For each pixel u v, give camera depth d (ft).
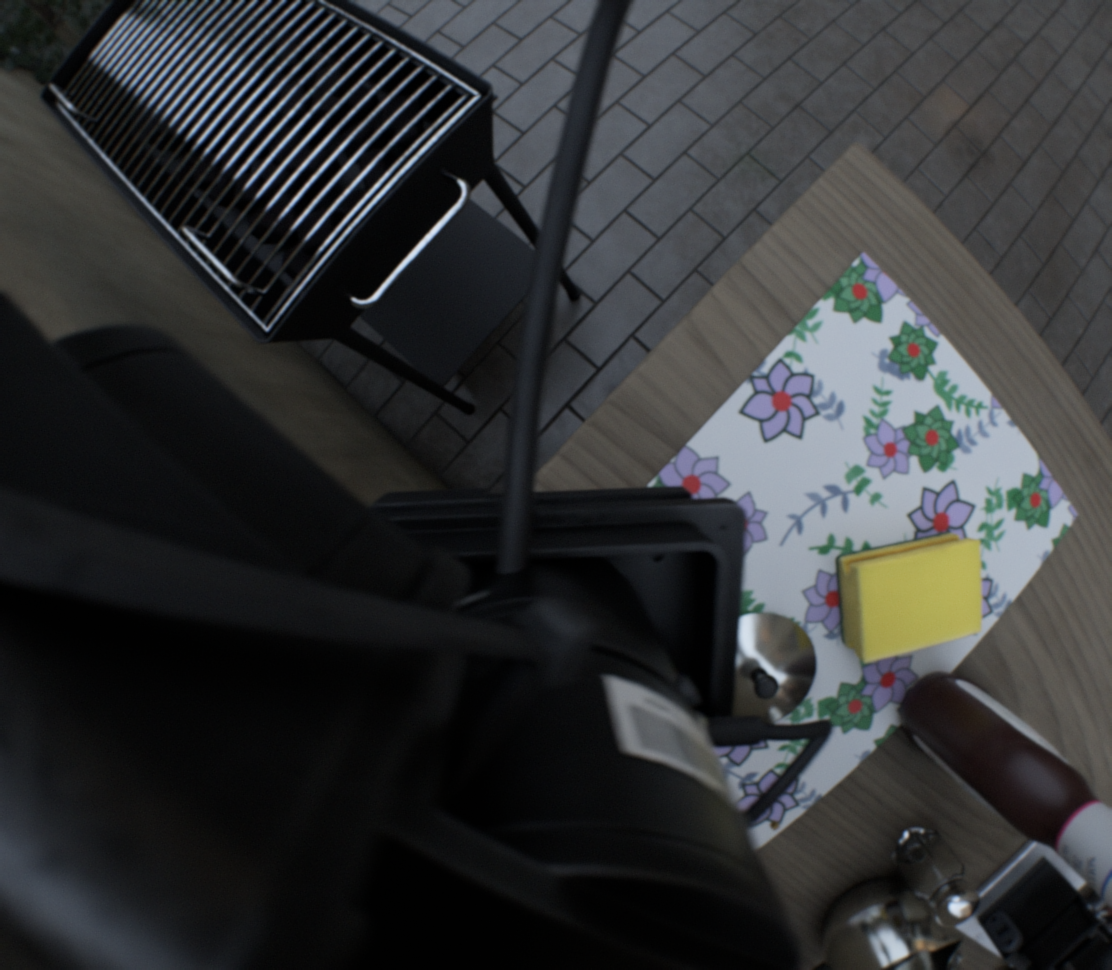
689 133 3.639
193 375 0.172
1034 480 1.230
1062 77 3.213
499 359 3.919
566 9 3.581
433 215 1.737
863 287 1.224
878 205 1.200
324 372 3.928
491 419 3.966
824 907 1.403
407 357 3.289
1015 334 1.200
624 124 3.668
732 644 0.482
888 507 1.273
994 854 1.345
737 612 0.475
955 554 1.134
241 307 1.526
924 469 1.256
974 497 1.251
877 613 1.163
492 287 3.208
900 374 1.238
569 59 3.635
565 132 0.337
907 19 3.331
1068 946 0.984
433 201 1.646
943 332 1.220
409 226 1.656
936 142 3.463
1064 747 1.294
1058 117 3.284
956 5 3.248
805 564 1.304
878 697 1.321
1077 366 3.541
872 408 1.253
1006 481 1.238
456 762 0.175
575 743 0.196
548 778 0.175
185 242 1.508
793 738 0.403
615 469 1.320
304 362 3.737
